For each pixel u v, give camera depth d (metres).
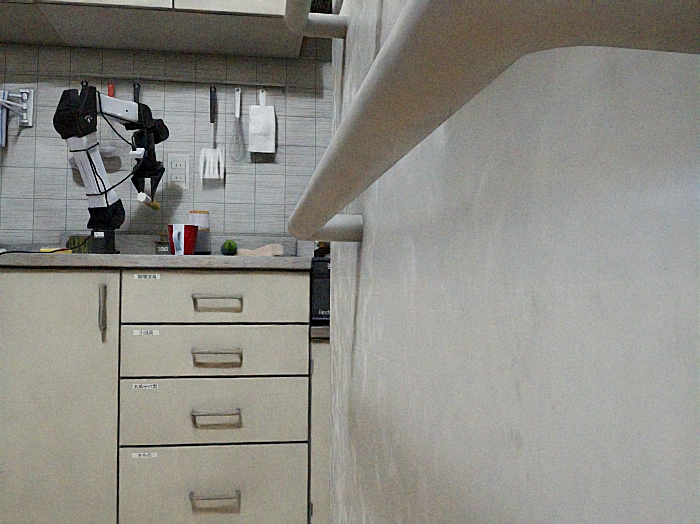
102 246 1.690
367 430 0.411
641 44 0.082
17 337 1.581
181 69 2.228
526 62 0.176
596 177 0.140
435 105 0.111
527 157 0.175
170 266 1.623
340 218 0.436
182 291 1.647
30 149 2.142
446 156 0.249
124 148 2.190
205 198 2.226
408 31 0.097
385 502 0.354
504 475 0.188
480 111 0.212
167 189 2.207
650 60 0.121
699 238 0.107
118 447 1.623
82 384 1.601
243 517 1.651
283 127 2.277
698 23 0.078
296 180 2.278
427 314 0.274
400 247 0.326
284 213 2.267
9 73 2.139
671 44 0.082
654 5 0.075
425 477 0.274
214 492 1.642
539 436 0.166
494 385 0.197
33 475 1.575
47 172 2.148
